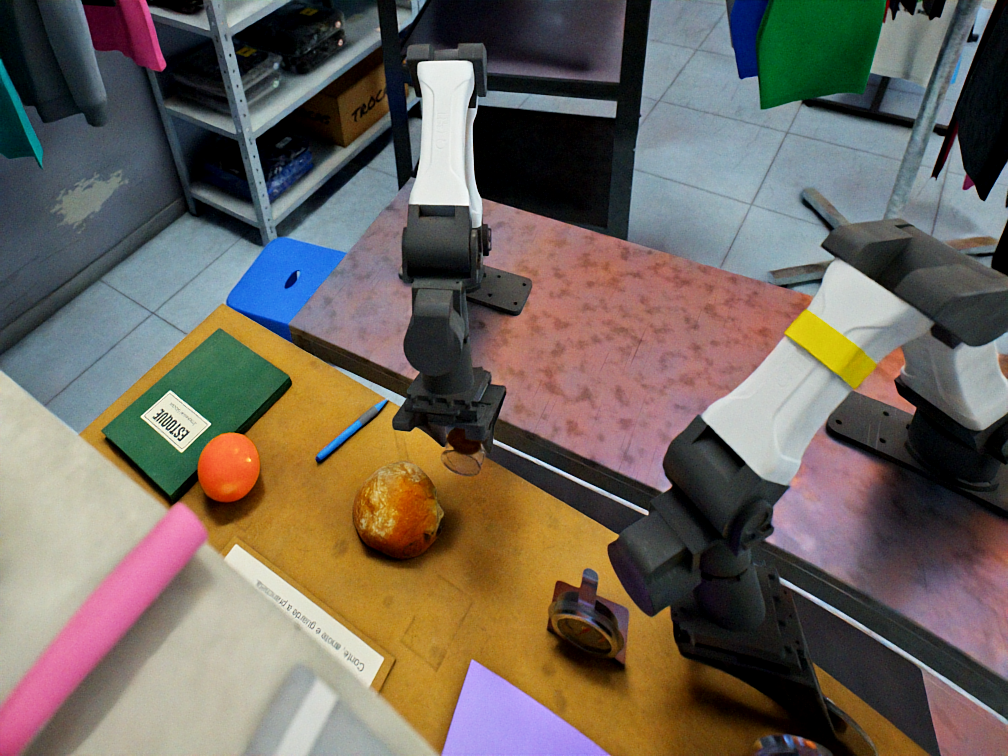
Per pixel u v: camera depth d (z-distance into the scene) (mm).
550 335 1089
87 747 369
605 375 1026
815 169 2575
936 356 718
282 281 1980
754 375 659
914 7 1996
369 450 992
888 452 899
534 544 875
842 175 2538
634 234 2408
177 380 1097
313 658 381
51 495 467
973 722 1318
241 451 933
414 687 778
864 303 621
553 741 731
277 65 2405
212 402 1059
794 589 1435
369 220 2590
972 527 850
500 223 1291
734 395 663
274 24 2576
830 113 2822
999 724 1330
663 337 1067
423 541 867
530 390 1018
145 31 1808
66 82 1690
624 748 734
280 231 2592
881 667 1263
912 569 818
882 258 660
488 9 2345
